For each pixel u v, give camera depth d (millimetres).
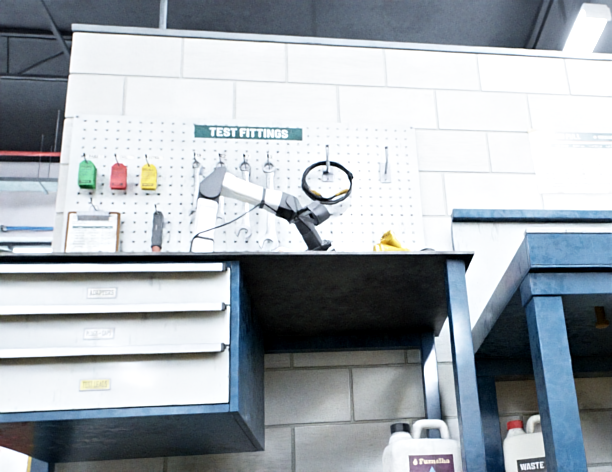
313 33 4726
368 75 2531
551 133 2589
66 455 1727
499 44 5531
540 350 1392
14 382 1359
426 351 2119
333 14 5056
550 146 2568
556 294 1435
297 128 2378
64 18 4899
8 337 1385
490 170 2494
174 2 4816
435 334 2177
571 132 2607
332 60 2525
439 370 2202
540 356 1393
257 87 2430
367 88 2512
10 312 1370
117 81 2340
